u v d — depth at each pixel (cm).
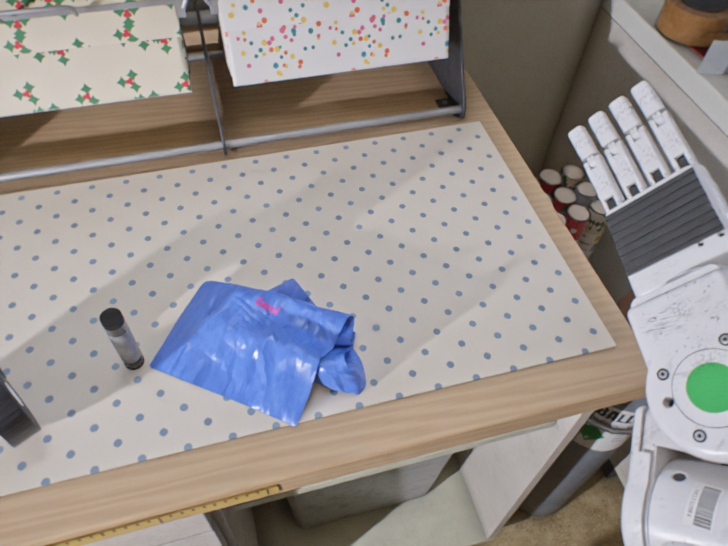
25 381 61.8
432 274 71.9
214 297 66.1
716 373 35.7
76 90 74.0
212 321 64.2
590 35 120.2
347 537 129.5
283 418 59.8
